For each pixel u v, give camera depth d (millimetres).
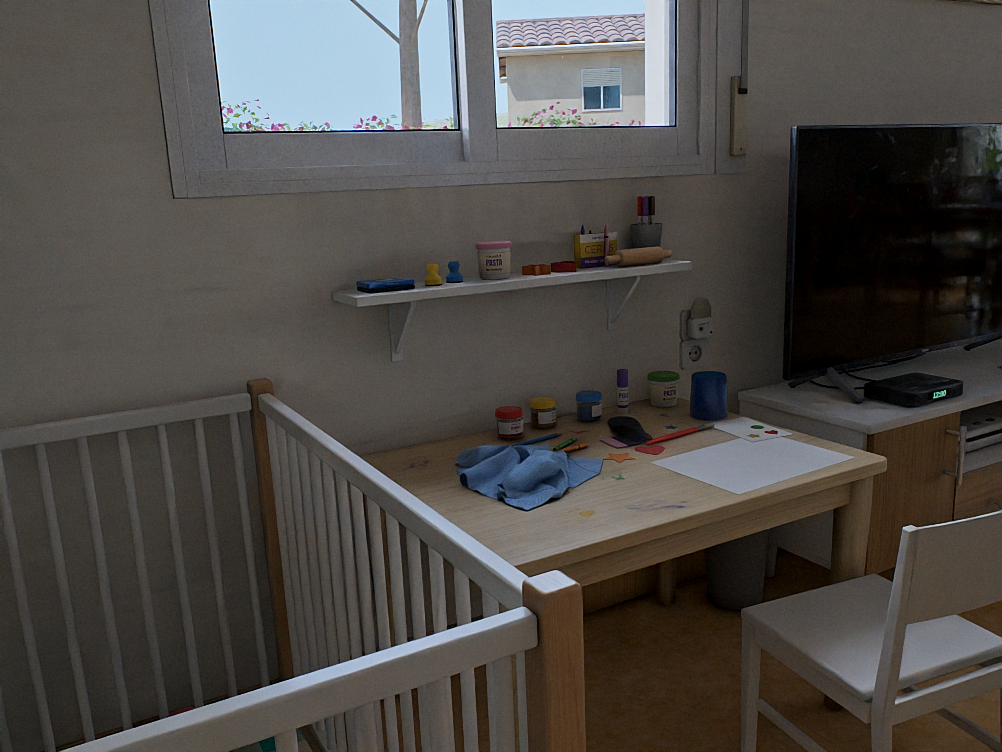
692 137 1975
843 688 1265
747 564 1994
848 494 1535
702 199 2012
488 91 1708
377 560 1103
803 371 1989
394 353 1698
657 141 1930
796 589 2128
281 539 1555
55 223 1376
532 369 1867
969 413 2256
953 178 2127
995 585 1210
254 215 1524
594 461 1577
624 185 1898
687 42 1921
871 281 2048
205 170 1467
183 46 1416
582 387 1941
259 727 604
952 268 2189
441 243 1709
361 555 1159
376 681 643
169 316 1485
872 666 1287
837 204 1945
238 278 1530
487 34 1685
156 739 570
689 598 2107
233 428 1527
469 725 915
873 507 1857
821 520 1959
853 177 1954
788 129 2104
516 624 698
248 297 1544
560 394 1915
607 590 2072
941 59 2329
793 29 2054
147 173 1428
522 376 1858
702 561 2212
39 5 1313
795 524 2029
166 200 1449
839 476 1470
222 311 1526
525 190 1780
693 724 1625
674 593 2080
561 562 1209
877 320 2084
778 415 2025
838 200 1944
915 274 2122
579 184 1841
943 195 2120
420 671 661
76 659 1466
